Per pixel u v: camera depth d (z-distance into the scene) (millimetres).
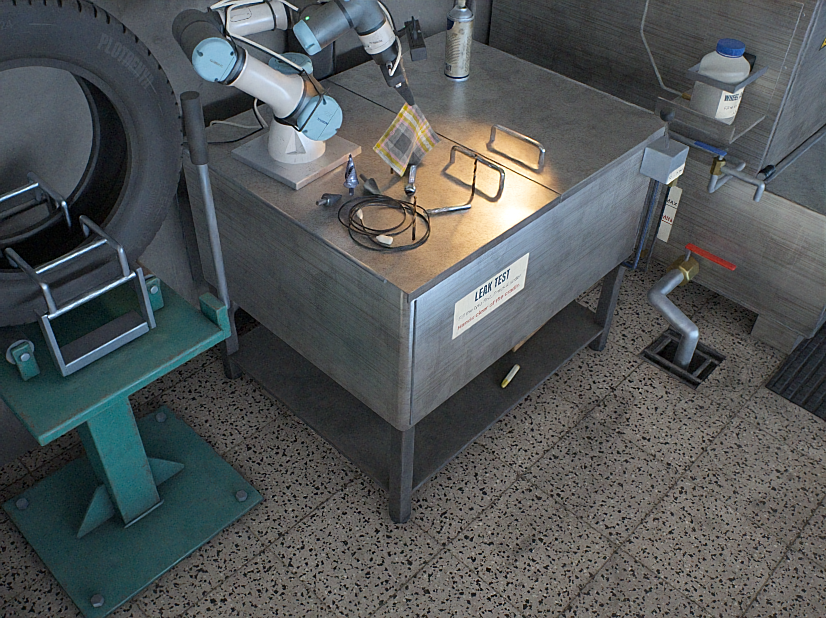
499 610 1796
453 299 1580
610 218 1964
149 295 1530
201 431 2162
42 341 1491
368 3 1459
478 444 2150
